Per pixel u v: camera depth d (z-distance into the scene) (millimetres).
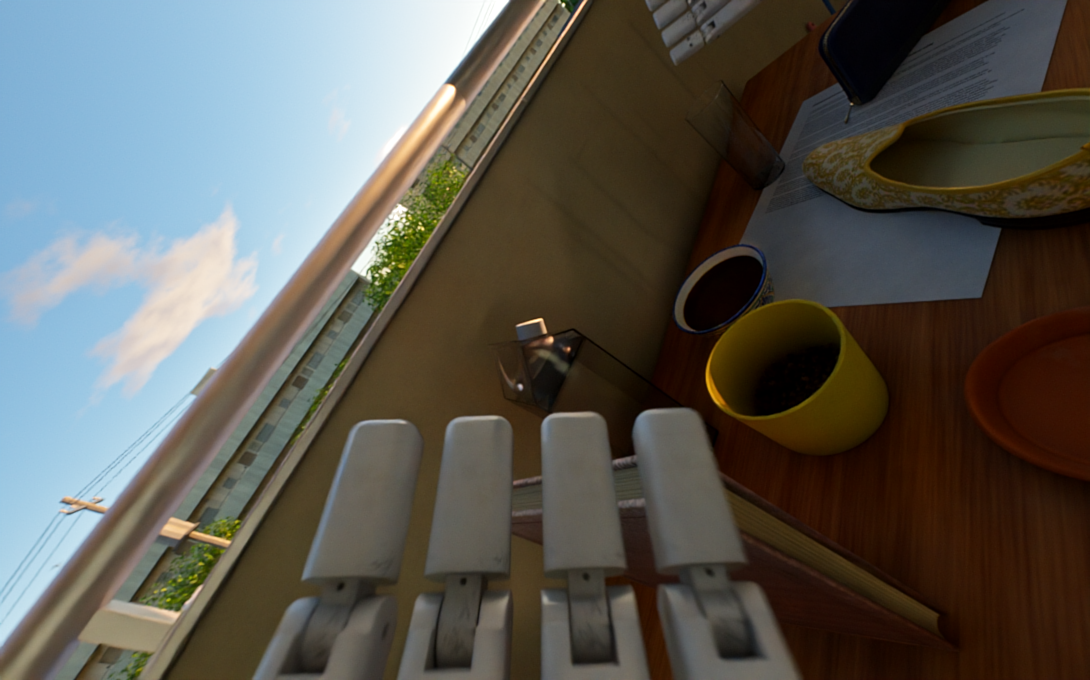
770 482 338
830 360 347
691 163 690
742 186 610
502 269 470
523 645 418
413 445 77
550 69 554
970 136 337
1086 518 199
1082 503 203
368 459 72
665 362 539
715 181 687
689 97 716
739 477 364
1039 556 205
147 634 325
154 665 273
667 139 666
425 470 393
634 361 556
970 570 222
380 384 383
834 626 237
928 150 371
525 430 455
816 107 561
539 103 535
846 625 224
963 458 248
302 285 408
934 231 335
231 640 303
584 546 62
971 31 412
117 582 321
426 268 423
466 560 61
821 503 299
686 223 659
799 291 417
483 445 74
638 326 569
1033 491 218
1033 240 277
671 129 675
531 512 185
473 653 52
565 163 544
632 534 169
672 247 632
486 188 475
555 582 447
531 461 453
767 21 919
